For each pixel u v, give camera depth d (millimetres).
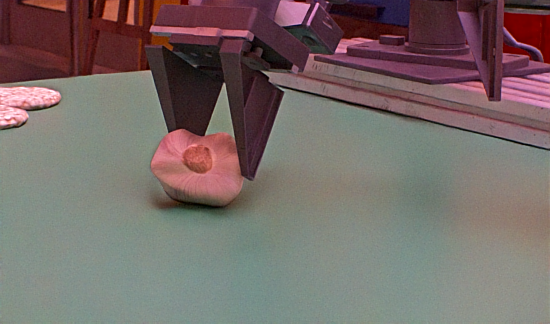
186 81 1094
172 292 863
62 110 1453
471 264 932
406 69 1452
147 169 1192
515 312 834
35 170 1181
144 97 1536
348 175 1183
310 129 1375
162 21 1081
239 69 1024
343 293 867
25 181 1141
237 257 940
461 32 1495
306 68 1577
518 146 1314
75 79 1649
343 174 1187
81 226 1009
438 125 1408
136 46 5958
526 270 920
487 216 1057
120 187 1127
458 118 1390
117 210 1055
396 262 934
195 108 1104
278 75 1621
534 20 3270
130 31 4966
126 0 5004
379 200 1100
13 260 922
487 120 1358
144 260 929
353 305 844
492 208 1081
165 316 818
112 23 5068
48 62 6616
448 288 880
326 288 876
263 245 969
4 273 893
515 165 1233
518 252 962
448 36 1487
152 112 1449
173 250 953
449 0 1499
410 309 838
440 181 1167
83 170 1184
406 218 1047
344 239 988
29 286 868
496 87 988
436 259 942
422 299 857
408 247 970
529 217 1056
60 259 926
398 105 1460
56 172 1175
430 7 1482
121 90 1578
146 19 4883
